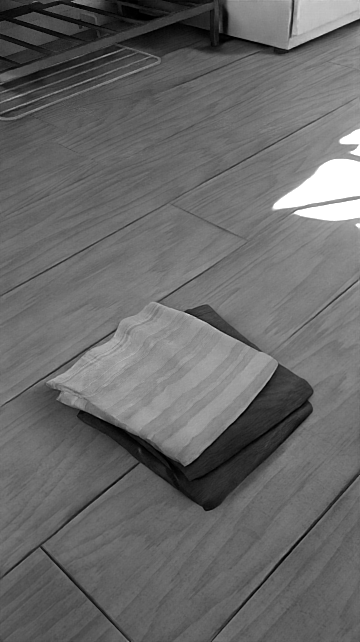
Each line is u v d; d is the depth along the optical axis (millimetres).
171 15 1644
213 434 712
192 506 684
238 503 685
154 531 664
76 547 653
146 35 1910
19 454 746
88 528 669
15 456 744
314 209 1130
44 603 610
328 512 673
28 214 1154
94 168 1279
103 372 812
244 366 793
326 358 847
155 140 1365
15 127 1443
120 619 596
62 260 1041
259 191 1185
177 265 1018
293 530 658
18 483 715
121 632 591
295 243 1052
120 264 1026
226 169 1255
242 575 624
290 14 1651
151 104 1513
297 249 1039
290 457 728
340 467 715
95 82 1635
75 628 591
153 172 1257
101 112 1489
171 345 833
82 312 938
